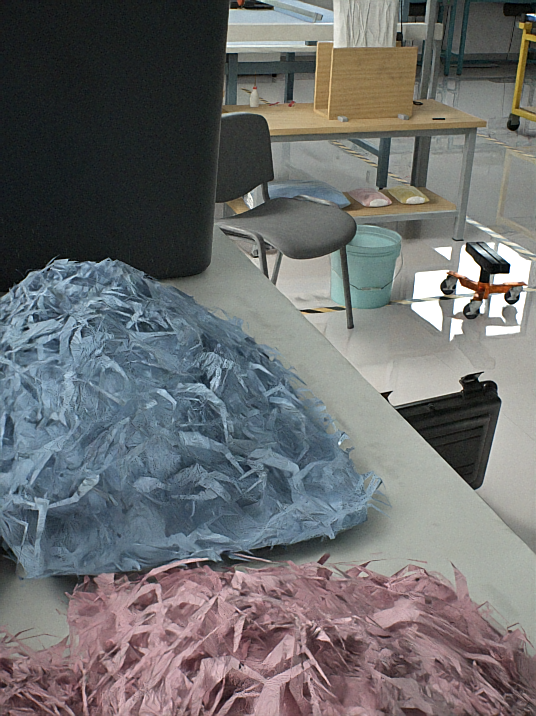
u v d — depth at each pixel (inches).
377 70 183.47
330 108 183.47
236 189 150.66
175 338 15.44
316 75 187.41
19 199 22.25
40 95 21.36
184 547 13.96
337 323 159.10
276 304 23.33
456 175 247.93
